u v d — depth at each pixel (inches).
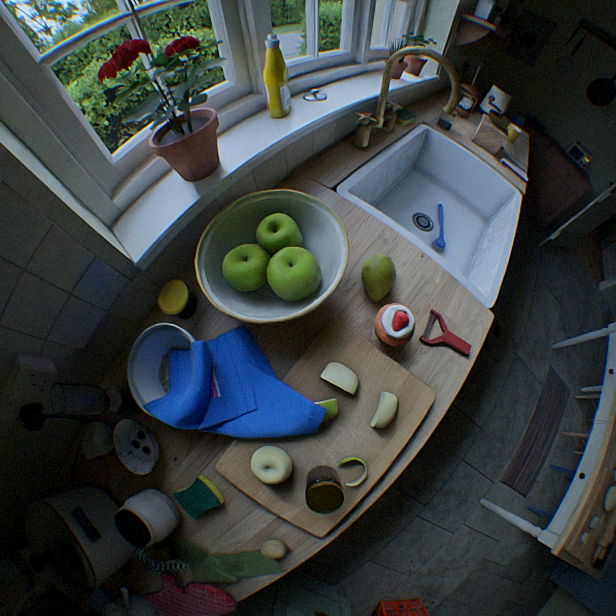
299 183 21.59
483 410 47.81
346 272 18.91
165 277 17.73
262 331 17.77
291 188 21.41
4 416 5.77
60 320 9.93
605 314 53.14
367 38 15.98
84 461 14.15
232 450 14.65
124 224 14.54
